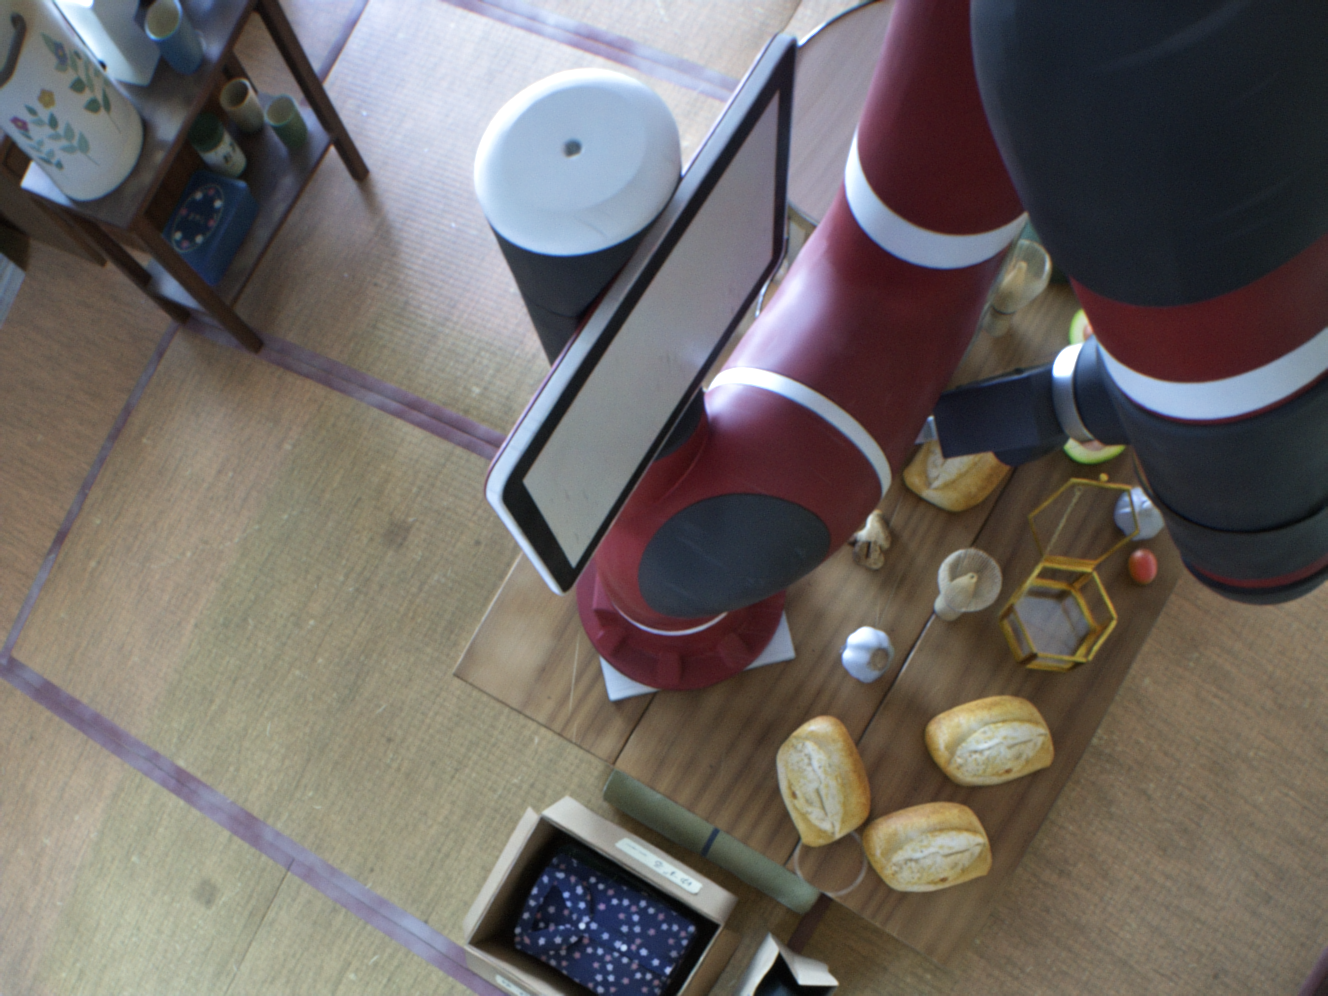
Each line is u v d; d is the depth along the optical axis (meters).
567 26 1.552
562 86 0.301
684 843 1.553
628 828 1.634
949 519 0.849
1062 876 1.487
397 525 1.686
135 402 1.787
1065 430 0.572
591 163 0.301
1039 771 0.848
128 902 1.849
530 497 0.400
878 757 0.879
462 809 1.693
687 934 1.459
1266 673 1.390
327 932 1.760
